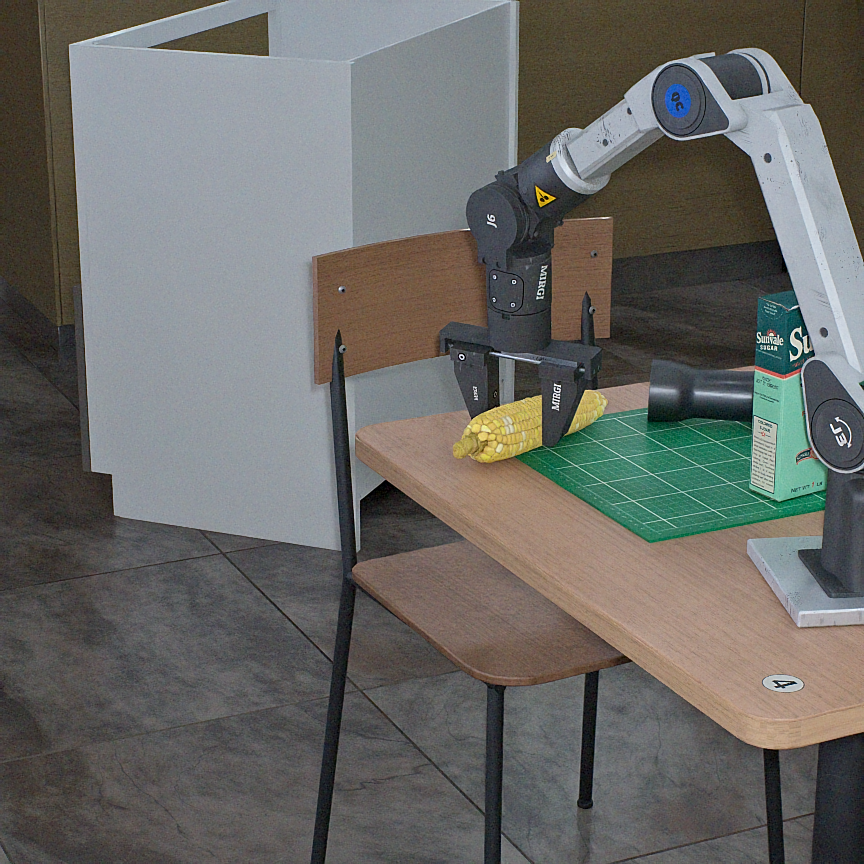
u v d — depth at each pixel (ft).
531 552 5.826
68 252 15.402
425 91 12.580
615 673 10.856
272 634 11.299
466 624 7.796
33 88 15.206
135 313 12.422
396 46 12.100
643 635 5.317
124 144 12.113
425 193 12.774
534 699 10.577
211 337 12.281
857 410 5.317
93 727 10.289
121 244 12.317
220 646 11.157
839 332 5.384
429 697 10.597
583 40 16.655
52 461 13.816
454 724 10.321
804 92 17.659
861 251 17.465
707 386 6.718
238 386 12.312
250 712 10.450
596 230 8.635
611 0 16.656
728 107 5.423
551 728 10.283
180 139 11.971
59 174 15.206
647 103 5.669
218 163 11.928
